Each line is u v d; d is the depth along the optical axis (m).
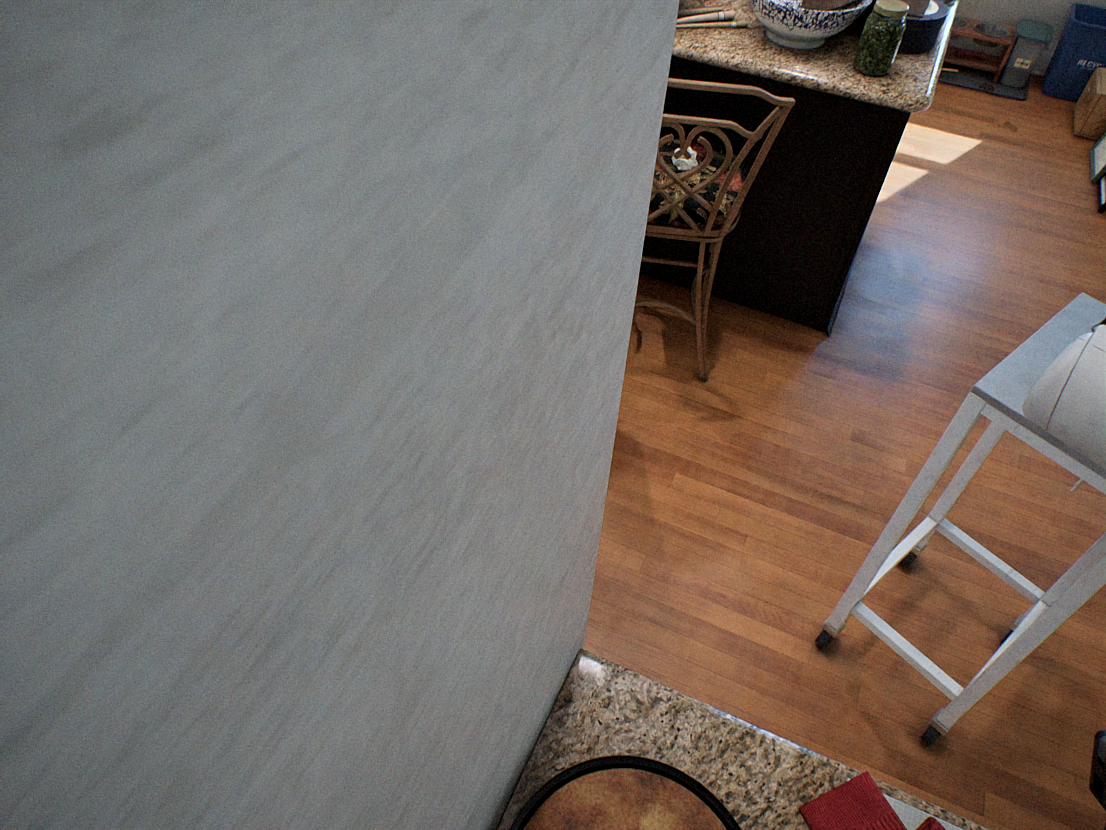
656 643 1.859
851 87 1.863
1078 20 3.851
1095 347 0.710
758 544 2.060
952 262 2.945
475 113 0.231
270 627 0.221
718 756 0.801
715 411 2.372
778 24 1.897
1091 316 1.368
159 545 0.166
